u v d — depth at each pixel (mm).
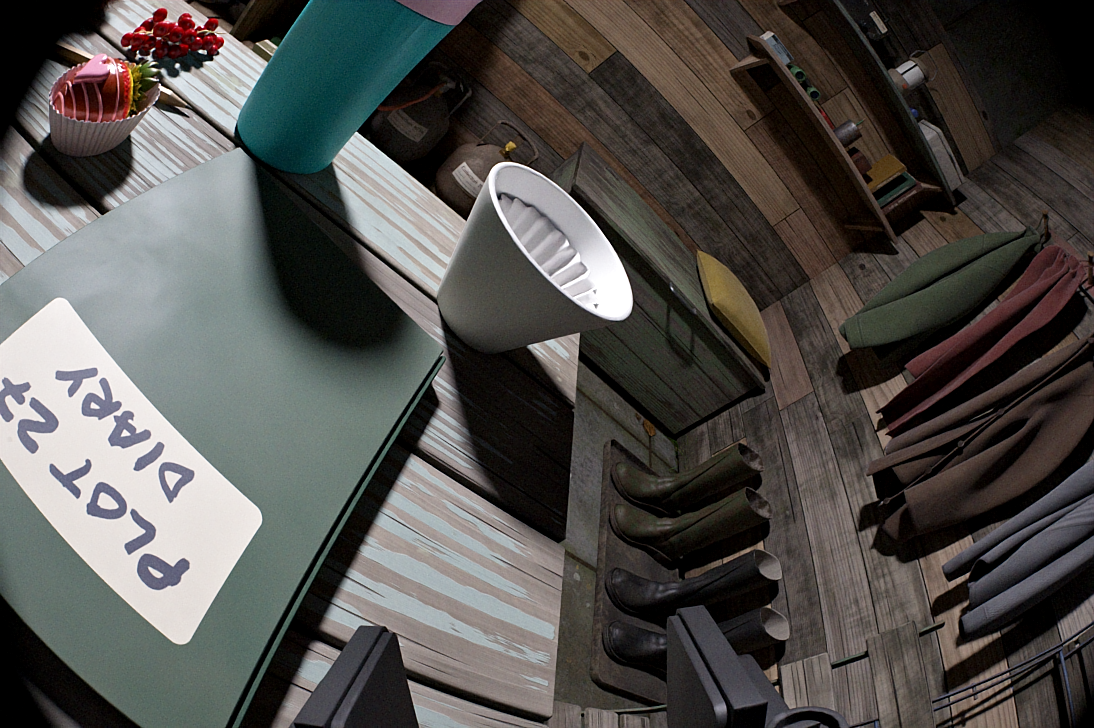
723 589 1359
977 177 1591
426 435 257
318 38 204
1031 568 742
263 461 166
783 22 1438
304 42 207
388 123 1522
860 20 1265
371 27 203
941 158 1489
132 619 105
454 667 200
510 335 295
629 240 1583
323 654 164
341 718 68
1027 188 1358
